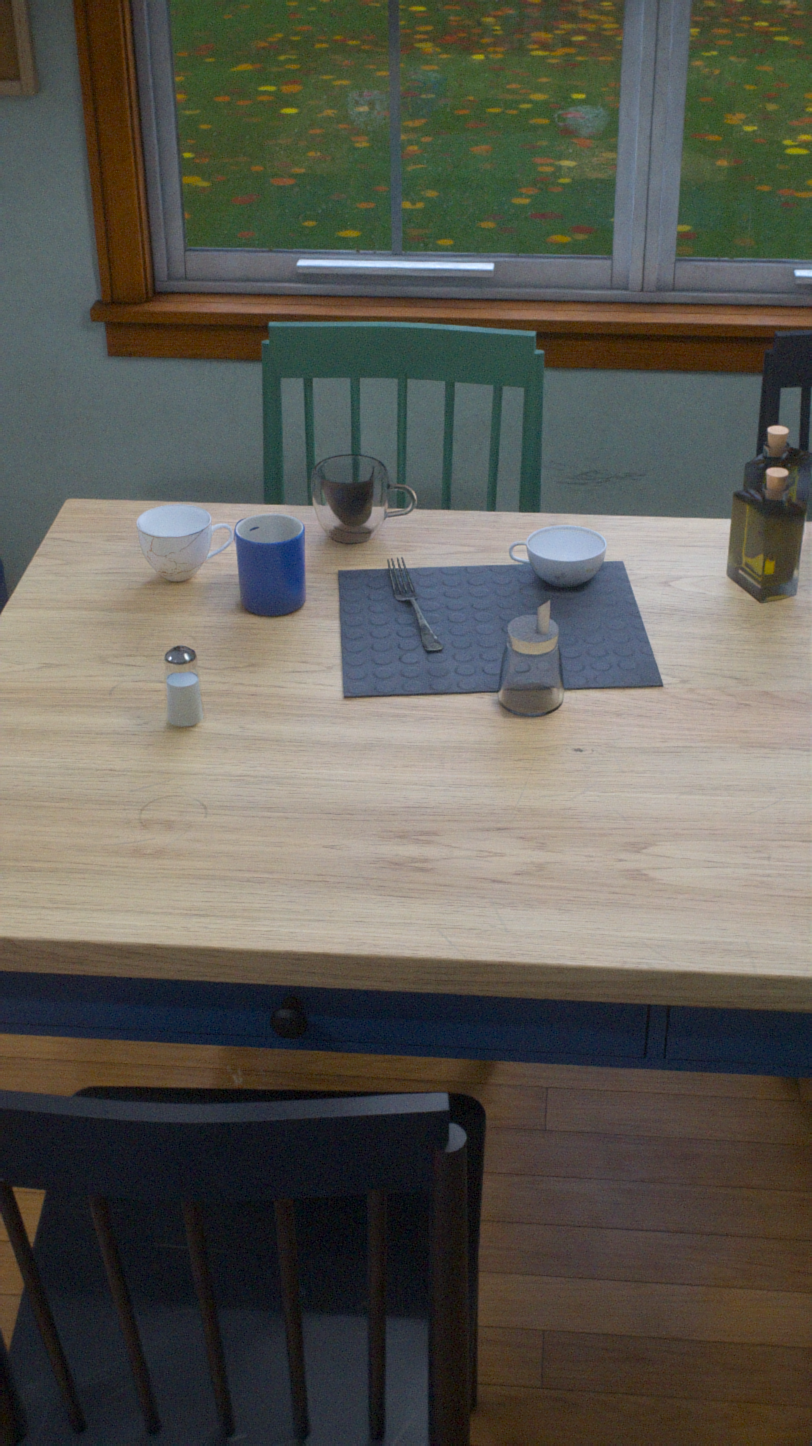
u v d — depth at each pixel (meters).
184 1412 1.595
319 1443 1.568
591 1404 2.142
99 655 2.096
